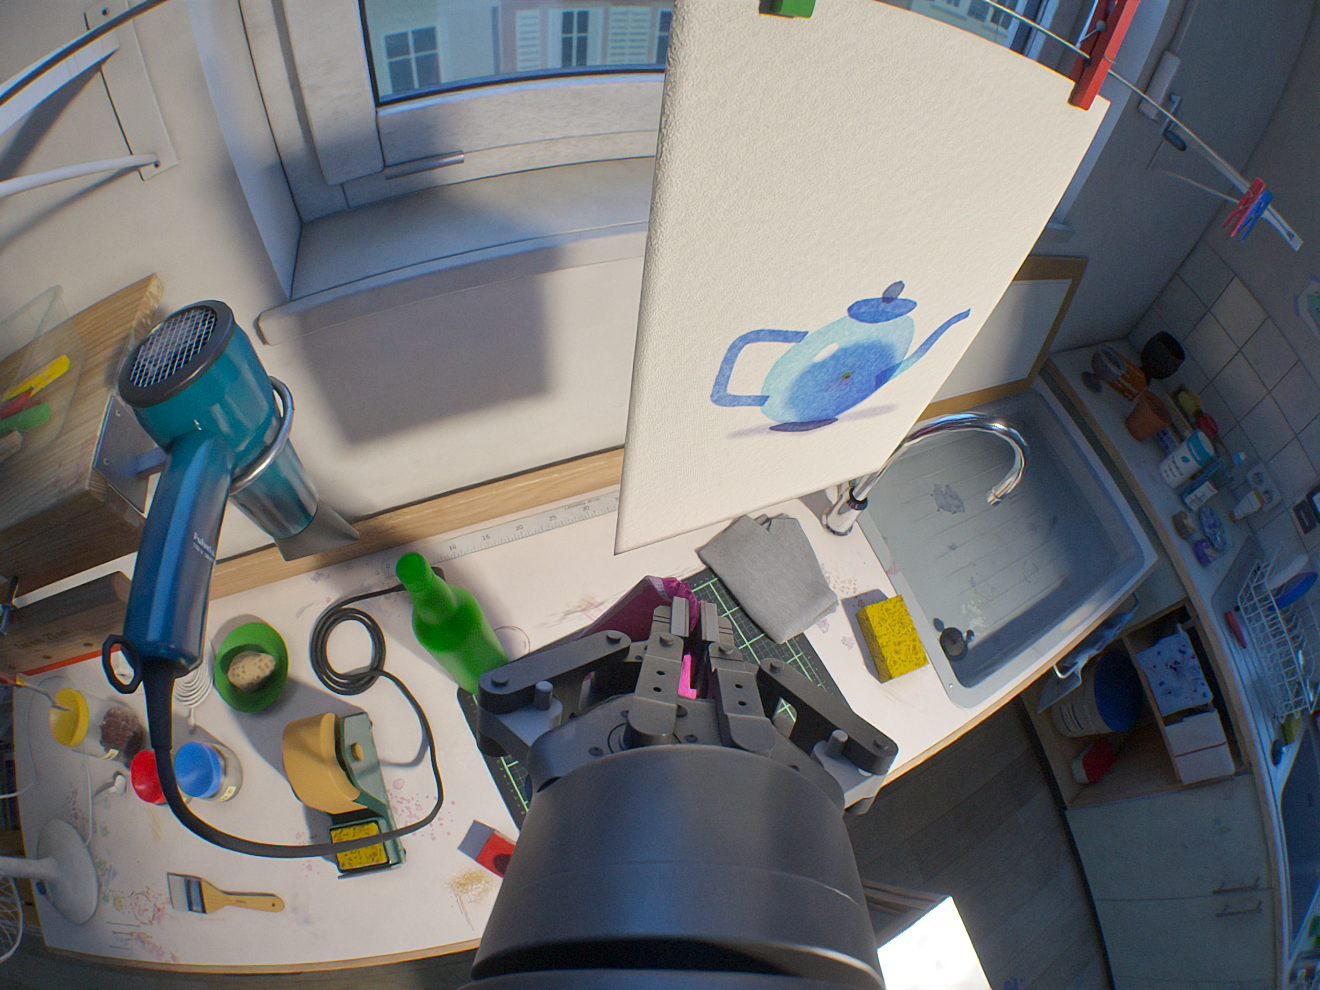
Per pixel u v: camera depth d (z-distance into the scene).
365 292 0.408
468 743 0.617
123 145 0.213
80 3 0.106
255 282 0.367
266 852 0.179
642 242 0.474
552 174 0.517
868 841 1.303
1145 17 0.305
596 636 0.182
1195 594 0.775
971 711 0.667
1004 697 0.678
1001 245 0.197
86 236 0.244
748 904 0.062
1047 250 0.709
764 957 0.056
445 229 0.454
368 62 0.355
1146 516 0.912
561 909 0.065
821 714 0.153
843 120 0.126
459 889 0.523
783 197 0.147
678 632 0.196
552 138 0.474
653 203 0.137
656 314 0.175
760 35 0.099
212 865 0.477
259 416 0.267
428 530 0.736
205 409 0.227
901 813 1.345
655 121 0.491
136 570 0.170
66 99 0.154
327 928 0.469
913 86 0.119
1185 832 0.750
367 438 0.584
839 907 0.066
